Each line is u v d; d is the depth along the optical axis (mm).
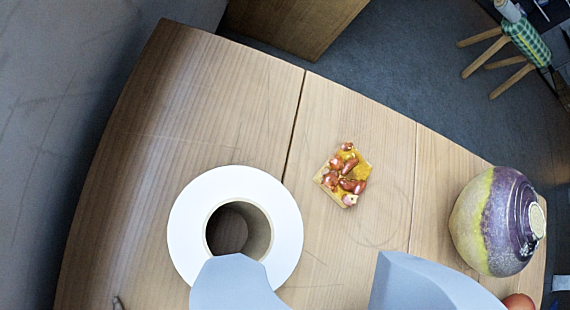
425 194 304
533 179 1998
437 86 1658
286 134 258
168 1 305
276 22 1104
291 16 1055
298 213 179
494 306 58
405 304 92
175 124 225
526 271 369
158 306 185
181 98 232
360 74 1412
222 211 221
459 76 1814
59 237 199
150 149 213
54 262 193
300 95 278
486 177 241
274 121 257
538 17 2452
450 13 2077
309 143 265
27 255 143
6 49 83
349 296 241
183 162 220
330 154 270
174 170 216
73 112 176
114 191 195
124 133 208
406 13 1764
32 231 148
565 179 2506
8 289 117
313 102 278
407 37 1676
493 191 223
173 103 228
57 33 120
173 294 192
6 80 91
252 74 262
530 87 2537
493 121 1871
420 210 296
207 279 85
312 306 227
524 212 205
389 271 105
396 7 1737
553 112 2811
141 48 283
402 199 290
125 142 207
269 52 1244
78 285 167
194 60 244
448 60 1810
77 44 147
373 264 258
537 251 399
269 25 1129
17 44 90
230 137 239
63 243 210
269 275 163
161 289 190
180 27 247
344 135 281
